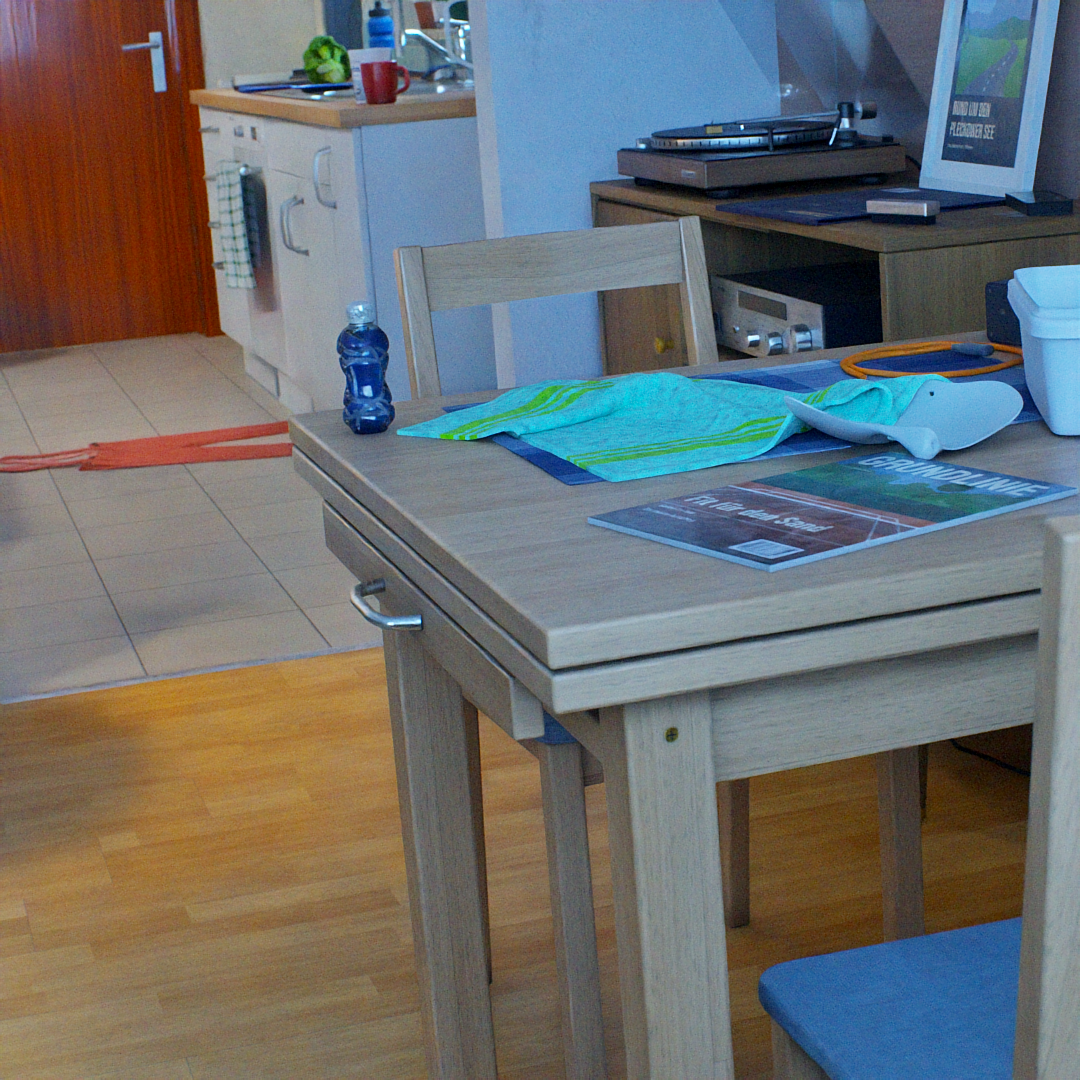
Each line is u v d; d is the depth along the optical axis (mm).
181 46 7902
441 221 5017
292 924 2841
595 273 2566
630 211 3758
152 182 8067
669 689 1395
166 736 3619
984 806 3105
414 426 2018
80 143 7952
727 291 3524
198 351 7788
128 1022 2578
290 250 5805
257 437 6135
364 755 3475
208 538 4983
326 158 5211
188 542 4956
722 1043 1510
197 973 2706
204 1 7914
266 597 4450
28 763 3521
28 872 3060
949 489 1640
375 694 3781
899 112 3696
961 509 1577
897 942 1607
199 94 6803
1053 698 1093
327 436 2016
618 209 3816
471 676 1579
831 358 2263
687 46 4078
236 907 2904
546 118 4009
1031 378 1941
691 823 1472
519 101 3986
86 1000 2643
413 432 1991
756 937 2723
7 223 7911
